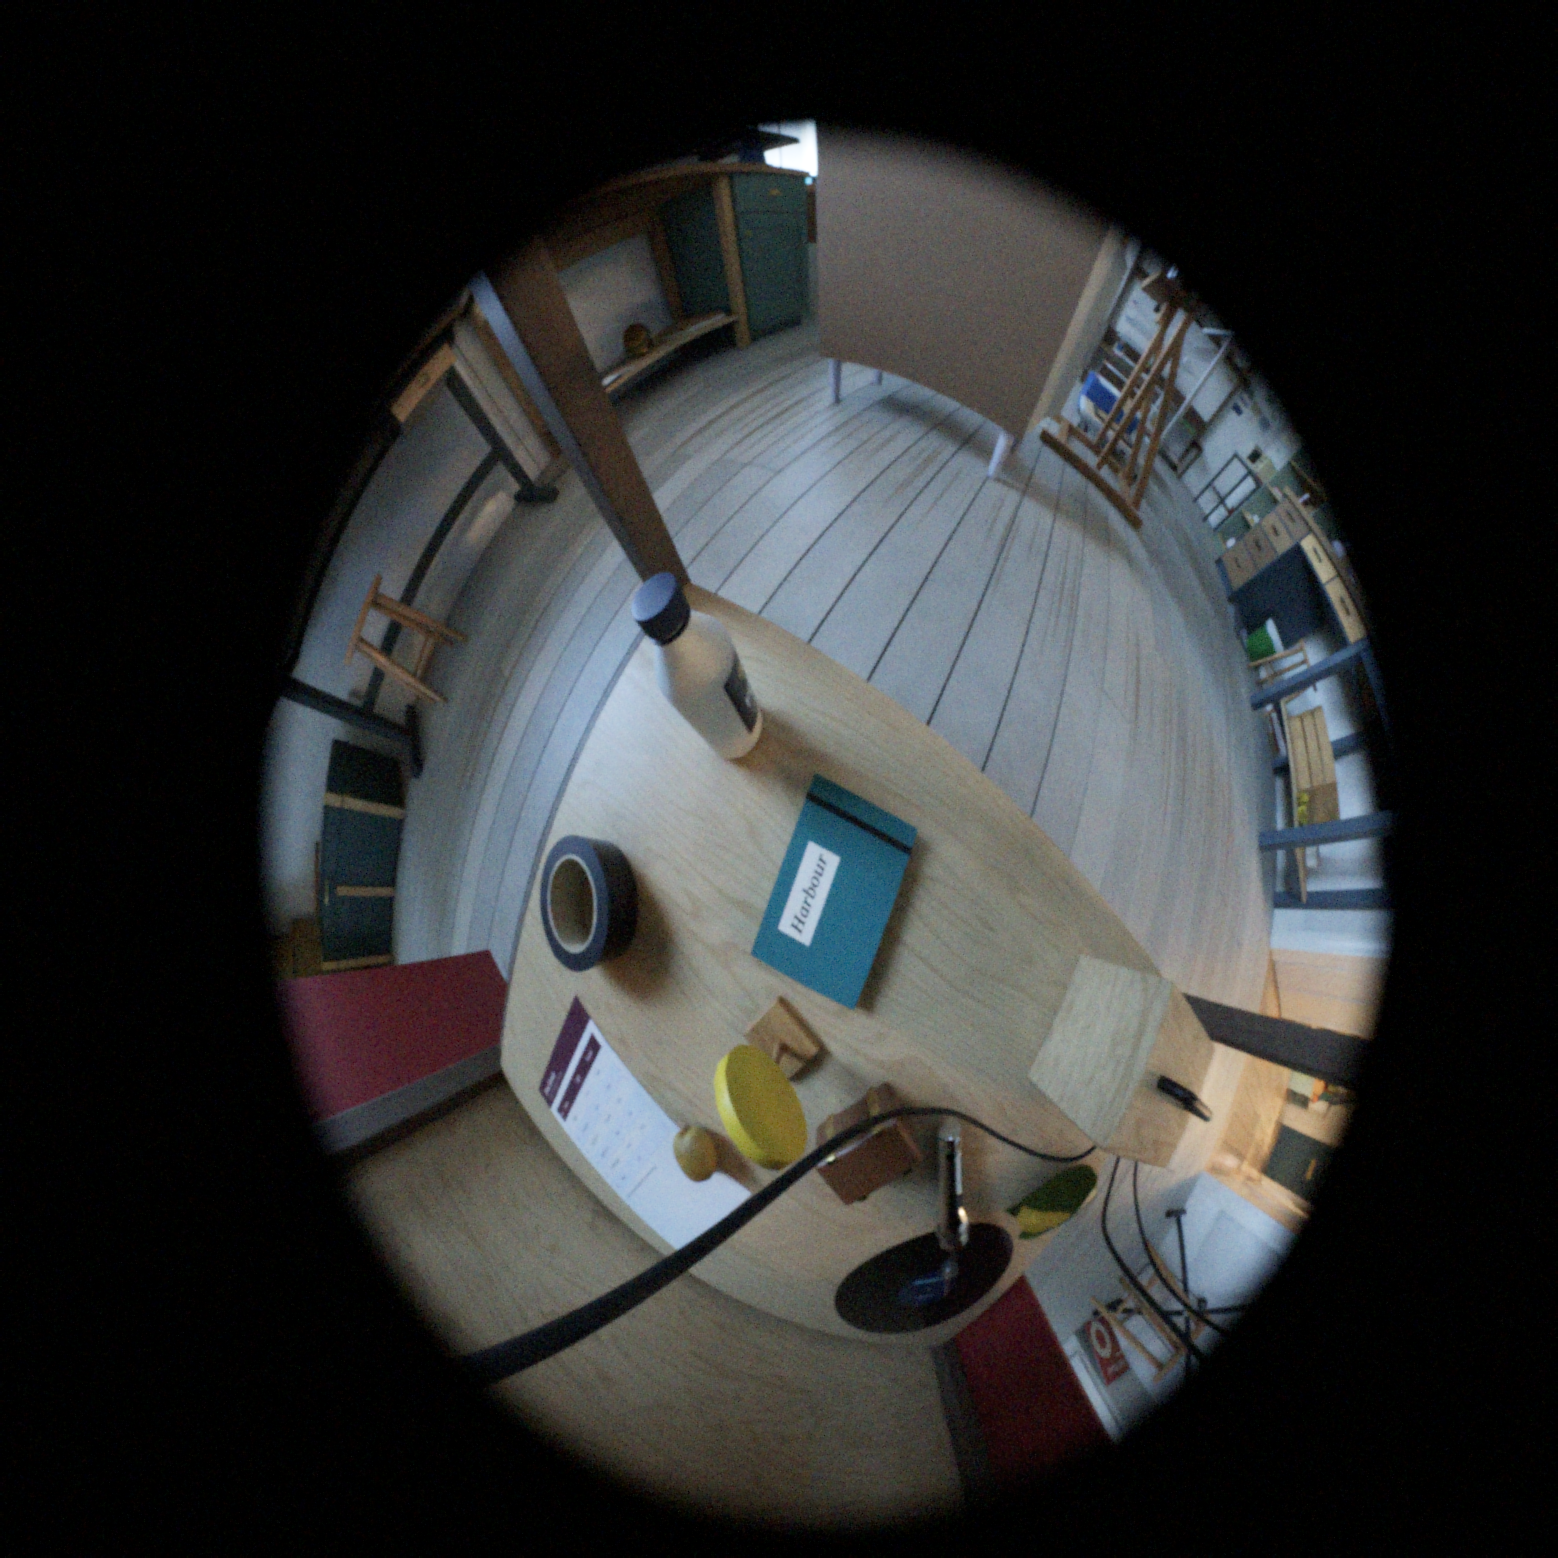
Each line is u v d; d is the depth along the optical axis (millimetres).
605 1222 205
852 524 494
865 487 511
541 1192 166
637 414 607
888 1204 231
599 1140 233
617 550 501
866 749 276
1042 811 439
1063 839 434
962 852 268
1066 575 495
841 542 488
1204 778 450
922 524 497
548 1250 111
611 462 129
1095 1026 191
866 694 281
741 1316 189
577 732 454
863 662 461
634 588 484
